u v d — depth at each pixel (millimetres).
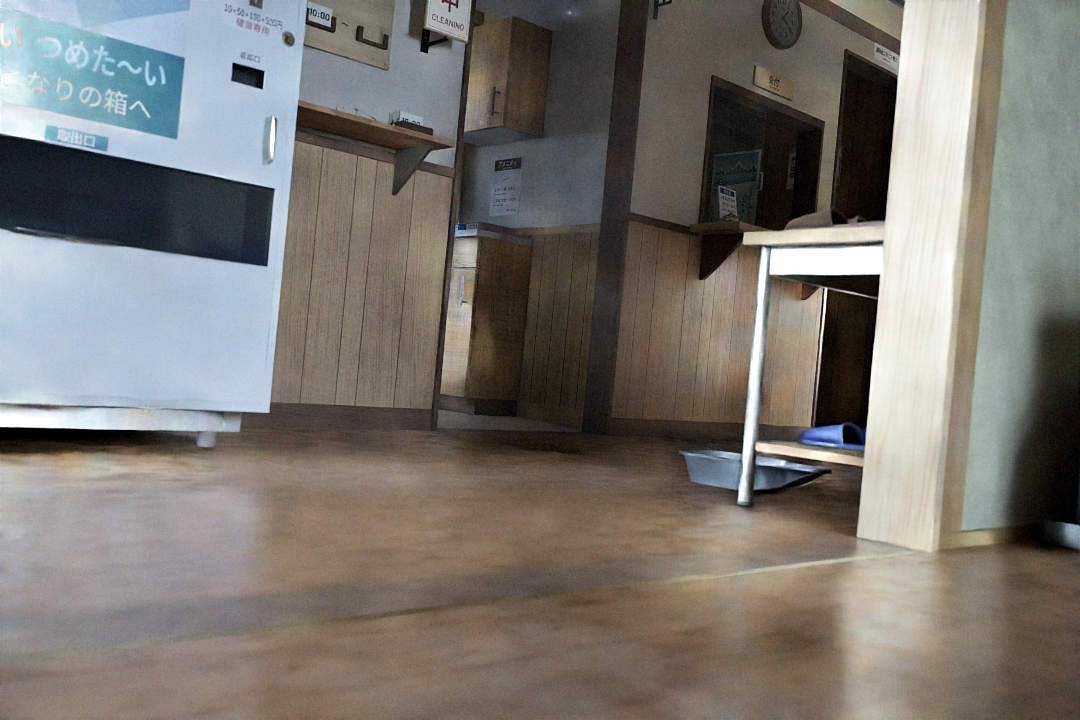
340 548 1347
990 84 1849
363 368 3334
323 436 2939
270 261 2298
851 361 5927
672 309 4359
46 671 776
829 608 1253
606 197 4205
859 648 1072
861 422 5852
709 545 1643
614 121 4203
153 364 2133
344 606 1051
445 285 3525
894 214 1881
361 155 3275
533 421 4647
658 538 1667
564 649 965
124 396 2096
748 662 979
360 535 1453
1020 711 902
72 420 2159
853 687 928
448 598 1127
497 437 3504
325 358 3237
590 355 4209
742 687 898
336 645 911
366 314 3330
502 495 2017
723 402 4635
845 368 5952
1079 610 1385
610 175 4197
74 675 772
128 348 2096
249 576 1142
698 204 4436
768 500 2353
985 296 1899
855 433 2295
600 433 4134
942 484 1800
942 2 1841
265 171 2278
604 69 4628
